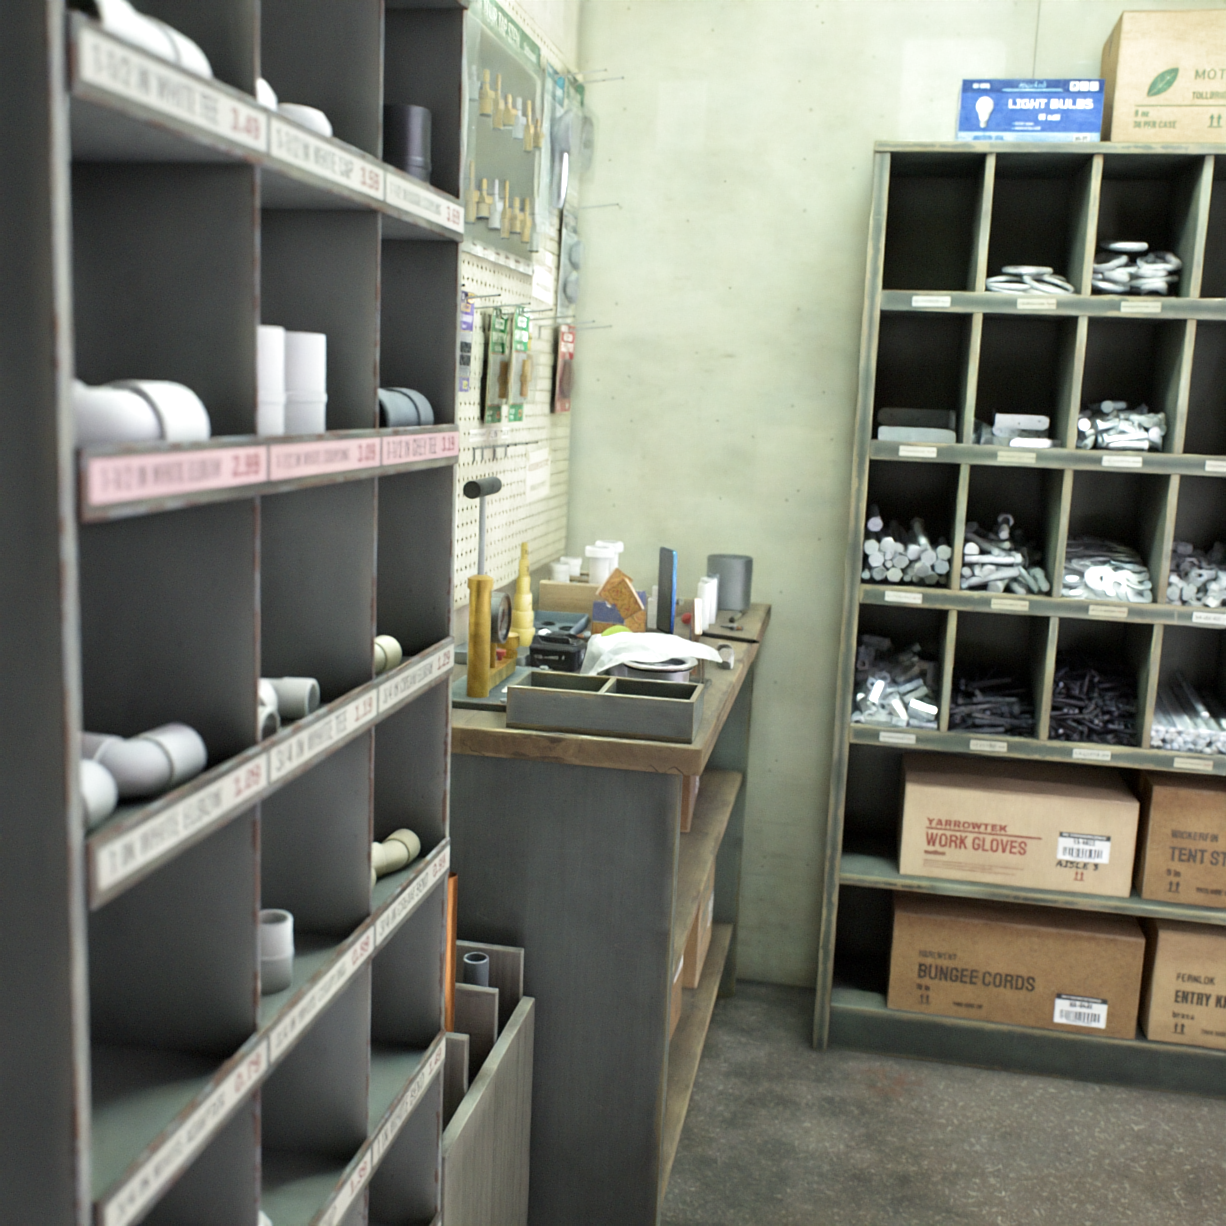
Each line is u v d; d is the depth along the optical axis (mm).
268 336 896
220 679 887
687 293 2939
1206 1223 2277
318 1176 1143
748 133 2864
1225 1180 2407
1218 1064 2678
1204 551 2799
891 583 2756
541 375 2694
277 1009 1005
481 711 1876
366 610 1089
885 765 2996
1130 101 2454
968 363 2582
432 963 1353
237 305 846
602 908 1803
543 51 2533
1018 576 2683
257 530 867
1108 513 2825
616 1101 1841
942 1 2751
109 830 712
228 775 842
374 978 1368
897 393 2871
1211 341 2736
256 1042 912
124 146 790
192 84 739
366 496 1074
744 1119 2543
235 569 873
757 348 2928
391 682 1128
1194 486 2784
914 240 2818
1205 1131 2569
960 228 2797
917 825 2745
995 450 2566
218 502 869
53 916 689
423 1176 1391
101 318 865
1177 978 2689
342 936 1138
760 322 2918
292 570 1096
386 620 1307
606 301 2976
